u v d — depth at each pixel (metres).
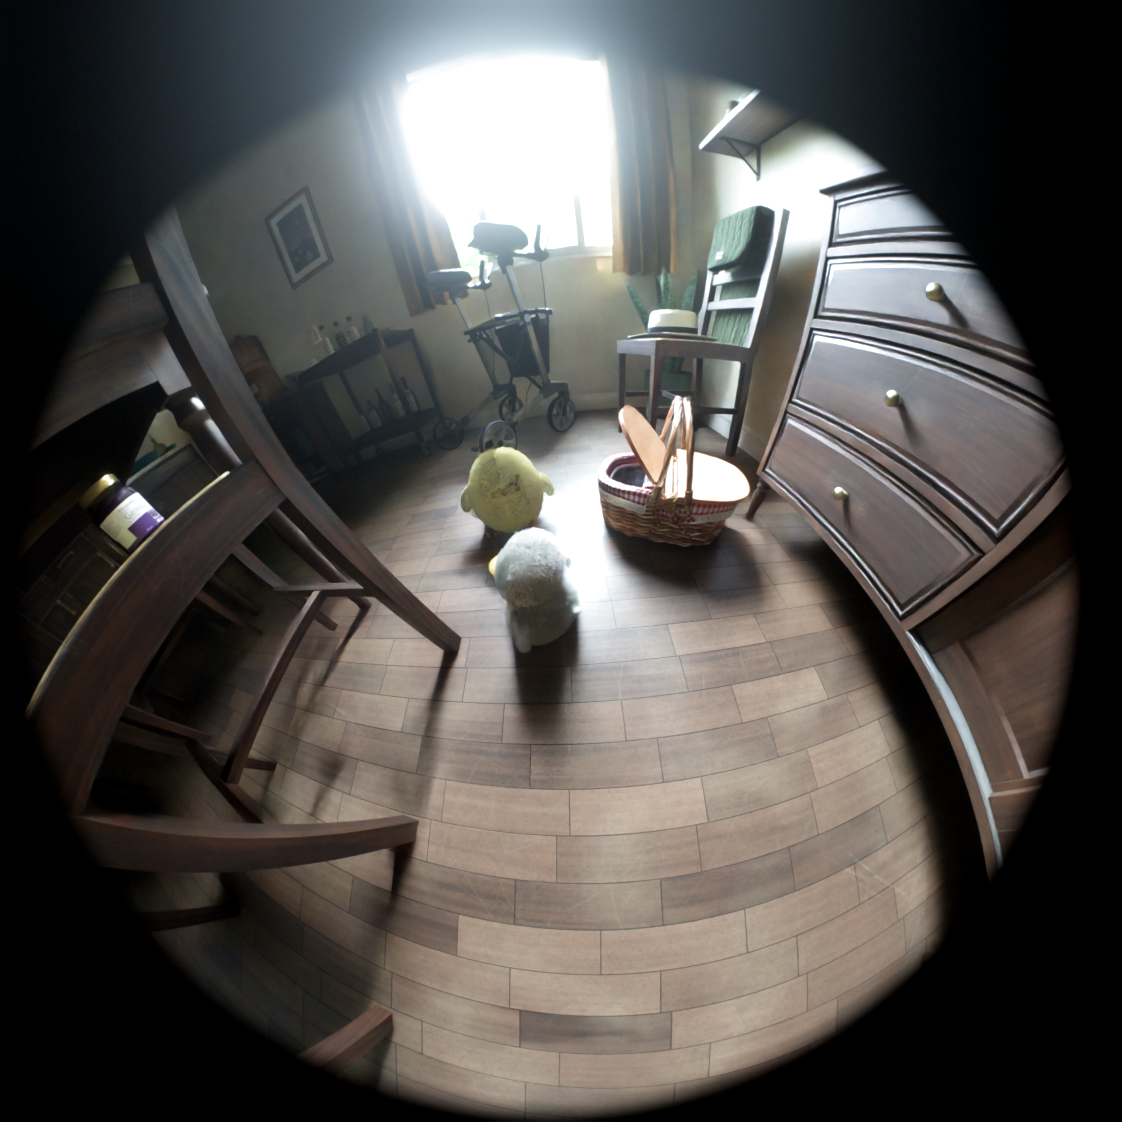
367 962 0.127
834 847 0.154
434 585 0.624
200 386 0.085
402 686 0.451
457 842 0.269
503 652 0.475
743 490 0.449
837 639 0.352
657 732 0.341
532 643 0.462
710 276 0.543
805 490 0.384
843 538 0.311
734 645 0.404
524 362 1.063
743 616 0.436
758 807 0.233
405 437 1.647
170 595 0.088
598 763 0.328
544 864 0.243
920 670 0.162
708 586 0.497
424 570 0.670
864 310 0.129
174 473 0.675
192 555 0.105
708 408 0.735
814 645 0.360
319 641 0.558
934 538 0.144
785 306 0.433
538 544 0.349
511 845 0.264
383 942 0.155
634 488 0.513
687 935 0.147
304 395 0.935
